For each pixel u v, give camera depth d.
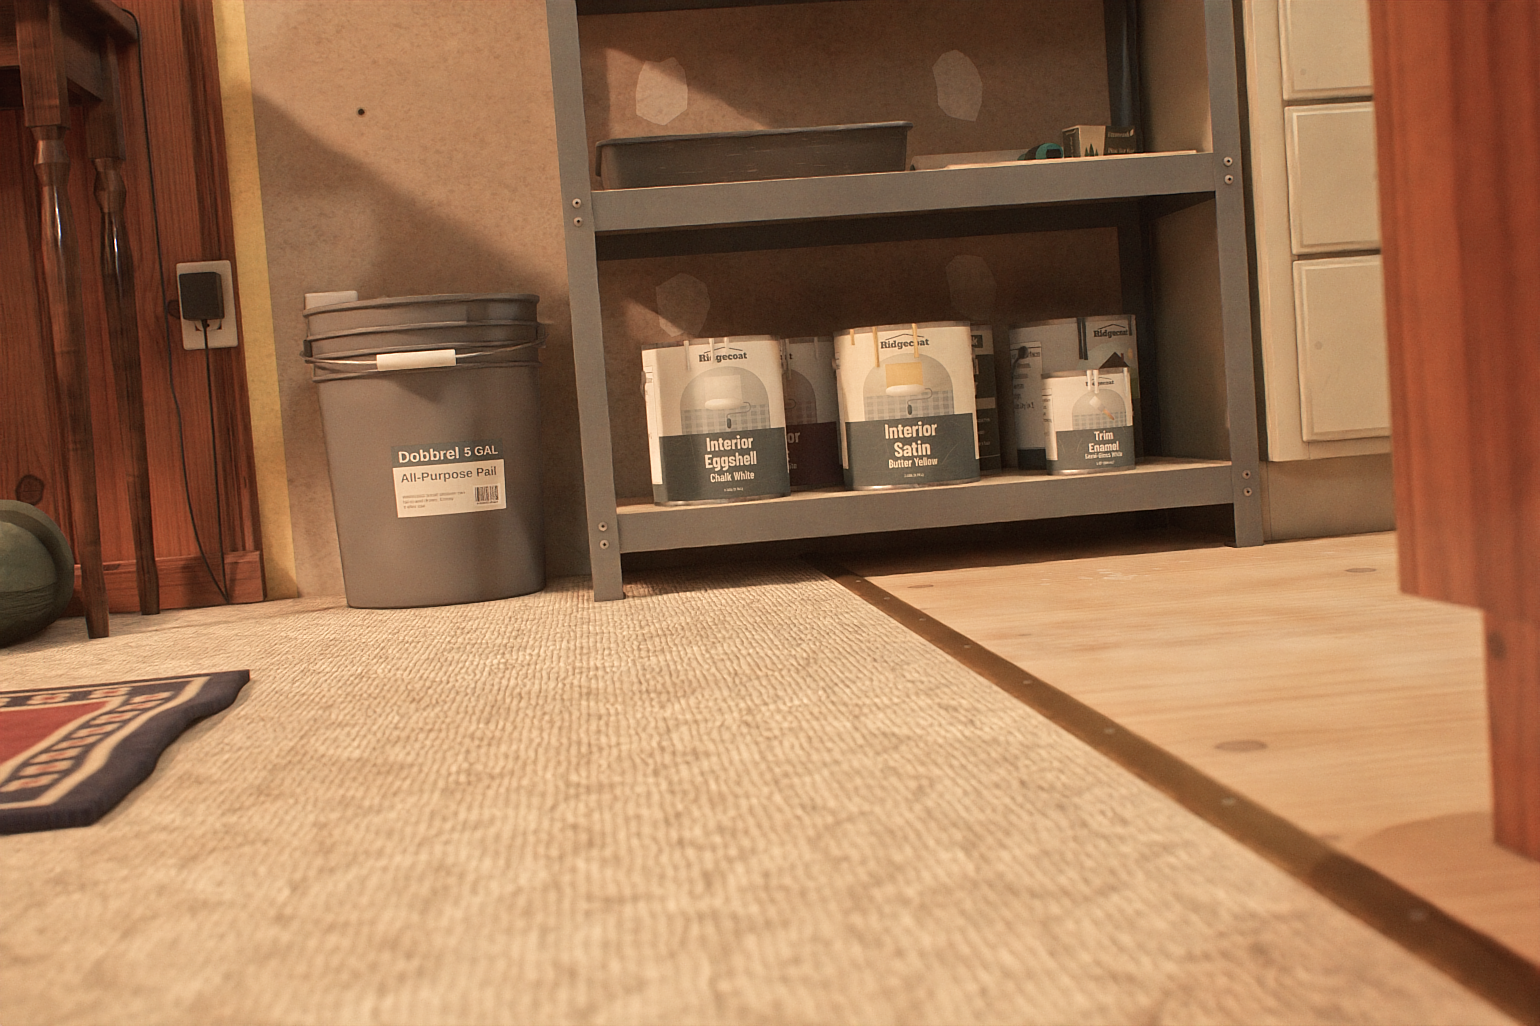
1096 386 2.169
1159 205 2.435
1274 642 1.392
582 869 0.849
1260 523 2.163
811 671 1.423
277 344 2.432
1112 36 2.517
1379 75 0.824
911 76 2.496
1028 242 2.525
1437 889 0.715
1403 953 0.641
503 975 0.694
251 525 2.428
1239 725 1.076
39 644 2.087
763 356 2.149
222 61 2.406
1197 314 2.372
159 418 2.407
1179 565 2.011
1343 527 2.228
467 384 2.163
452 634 1.870
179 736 1.336
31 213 2.379
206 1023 0.663
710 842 0.883
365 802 1.043
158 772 1.192
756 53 2.474
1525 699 0.738
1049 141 2.520
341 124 2.425
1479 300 0.749
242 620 2.191
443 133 2.439
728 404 2.125
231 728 1.355
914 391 2.141
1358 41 2.102
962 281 2.518
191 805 1.073
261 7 2.407
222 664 1.761
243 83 2.410
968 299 2.520
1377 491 2.230
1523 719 0.741
